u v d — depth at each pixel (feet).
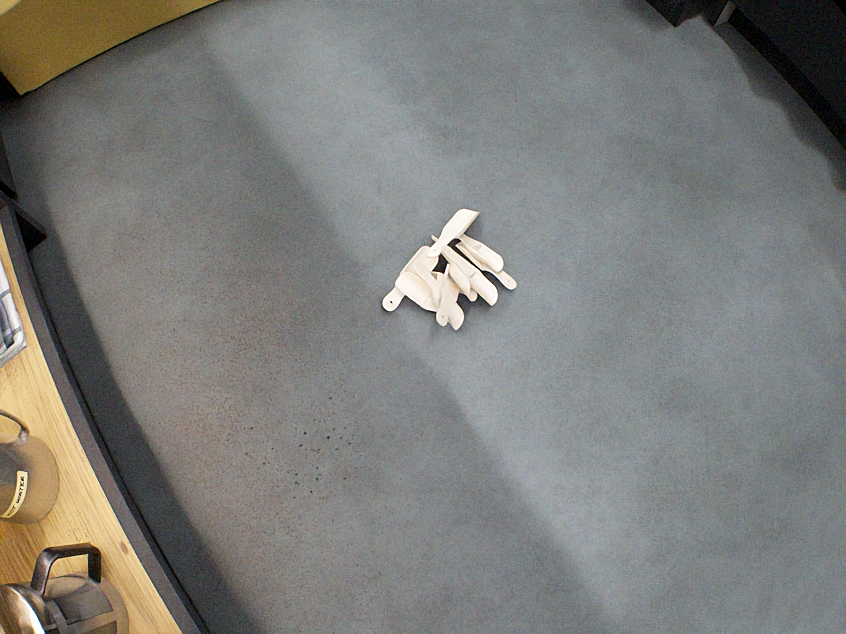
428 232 2.557
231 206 2.599
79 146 2.716
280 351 2.423
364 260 2.524
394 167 2.642
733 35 2.916
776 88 2.815
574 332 2.438
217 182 2.634
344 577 2.192
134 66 2.849
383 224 2.568
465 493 2.274
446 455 2.313
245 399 2.372
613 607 2.148
